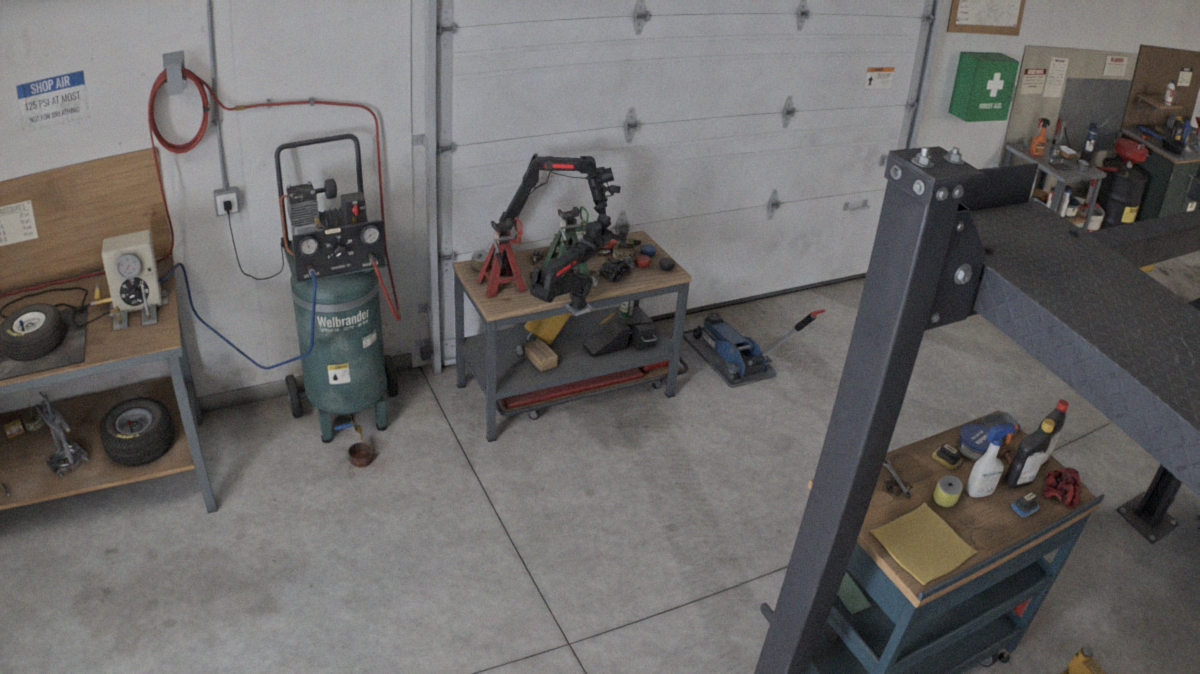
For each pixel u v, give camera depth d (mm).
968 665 2883
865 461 2049
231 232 3549
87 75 2969
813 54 4424
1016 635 2983
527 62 3784
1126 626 3225
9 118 2879
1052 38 5257
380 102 3638
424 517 3597
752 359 4487
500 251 3713
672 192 4508
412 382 4332
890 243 1803
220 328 3831
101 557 3177
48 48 2828
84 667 2726
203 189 3464
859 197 5124
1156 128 6210
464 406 4213
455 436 4040
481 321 4407
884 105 4828
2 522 3224
